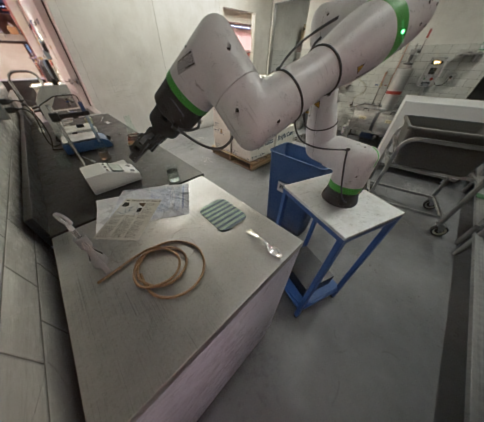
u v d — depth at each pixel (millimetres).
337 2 466
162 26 2976
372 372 988
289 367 1003
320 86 347
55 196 724
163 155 1031
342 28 343
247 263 489
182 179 828
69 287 437
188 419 652
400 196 2252
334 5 468
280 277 569
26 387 272
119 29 2657
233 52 294
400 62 3116
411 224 1871
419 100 2240
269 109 315
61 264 486
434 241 1698
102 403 291
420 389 937
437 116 2130
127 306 404
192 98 343
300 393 925
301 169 1330
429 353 1052
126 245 535
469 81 2706
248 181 2517
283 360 1026
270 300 648
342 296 1303
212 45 289
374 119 3248
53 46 2536
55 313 442
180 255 509
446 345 1082
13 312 328
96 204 685
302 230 1726
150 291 423
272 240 552
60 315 456
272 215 1853
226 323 391
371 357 1037
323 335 1119
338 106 4070
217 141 3088
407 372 988
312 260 1245
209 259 499
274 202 1732
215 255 509
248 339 732
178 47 3269
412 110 2227
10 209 523
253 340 862
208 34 286
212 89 320
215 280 452
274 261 494
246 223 608
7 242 425
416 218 1942
